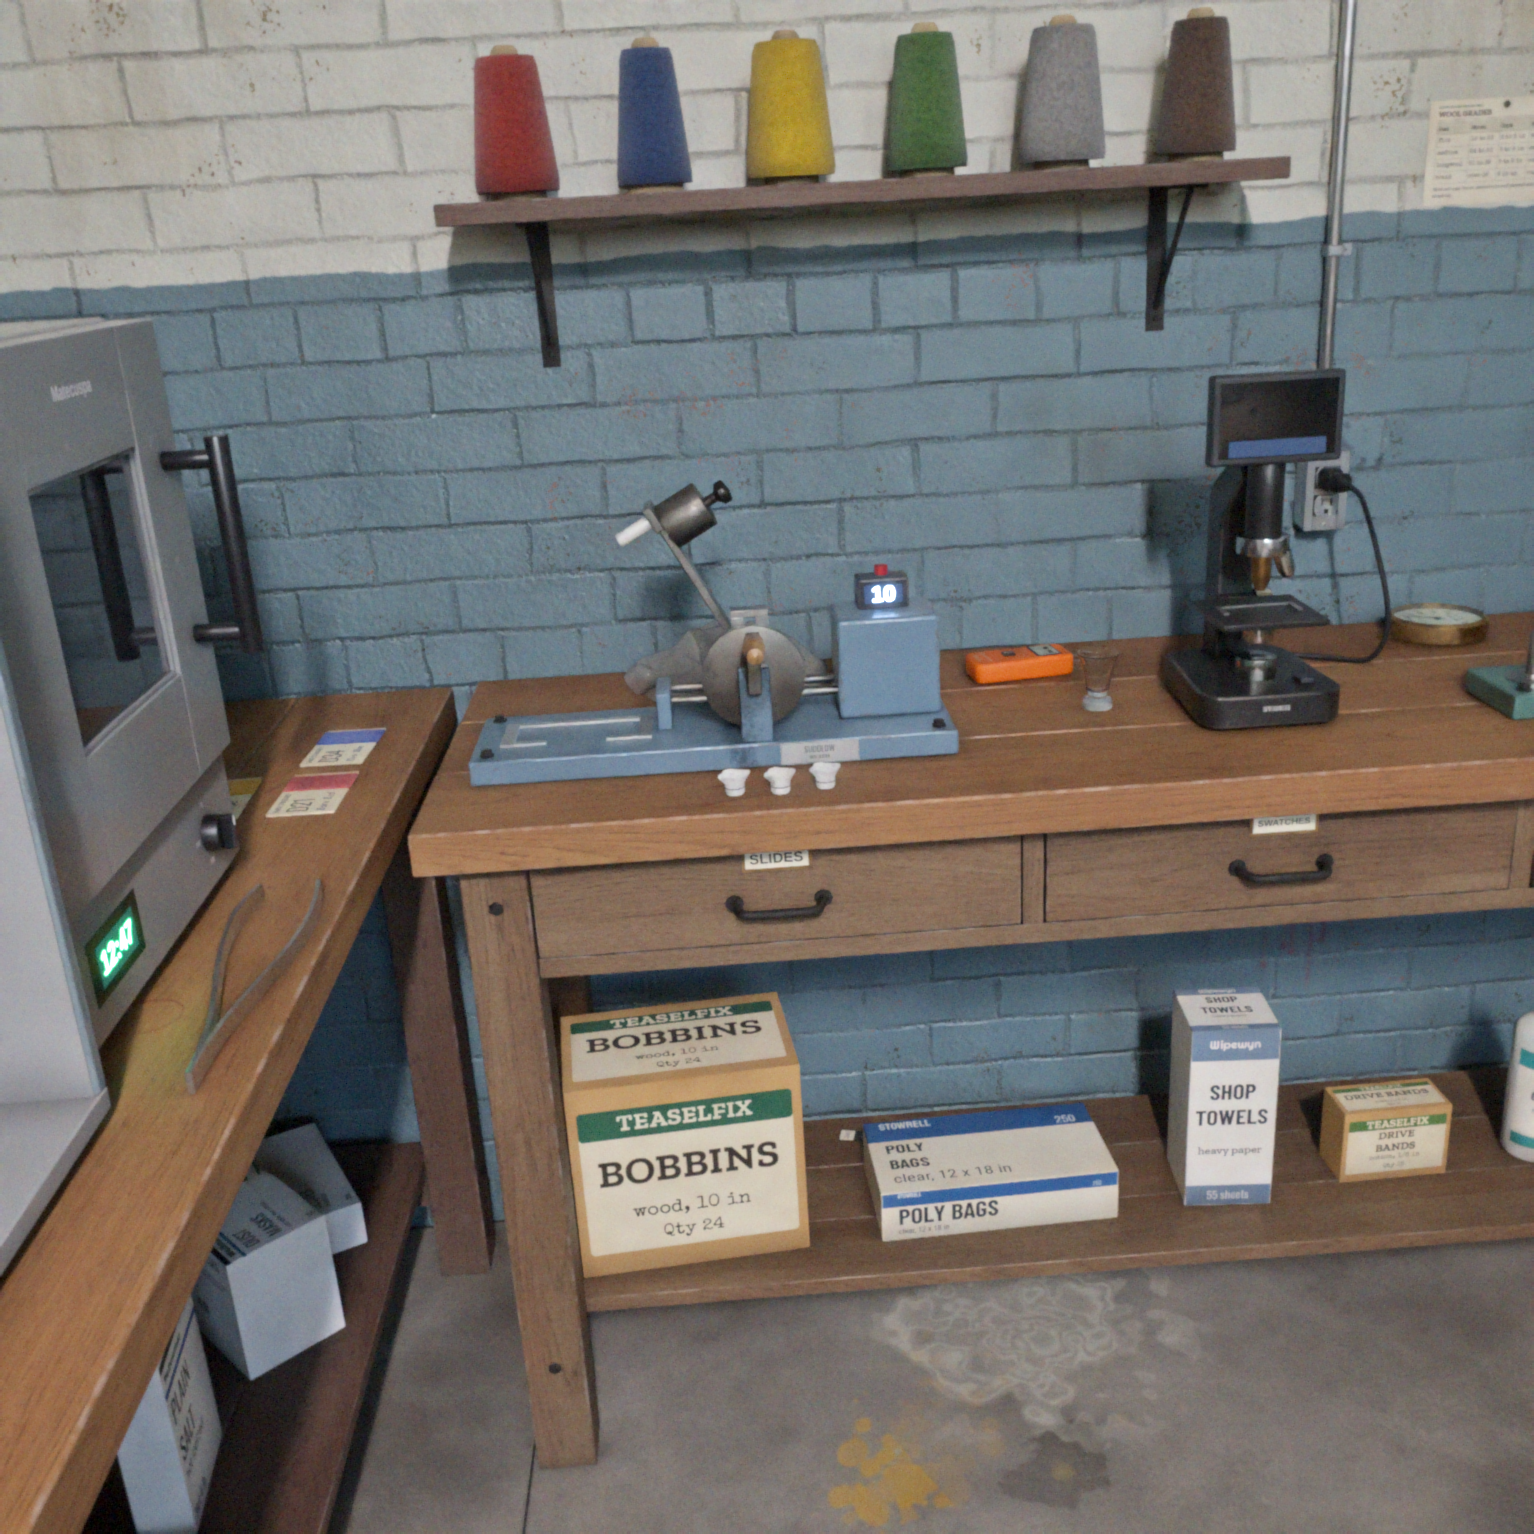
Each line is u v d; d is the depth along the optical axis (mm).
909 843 1713
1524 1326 2129
